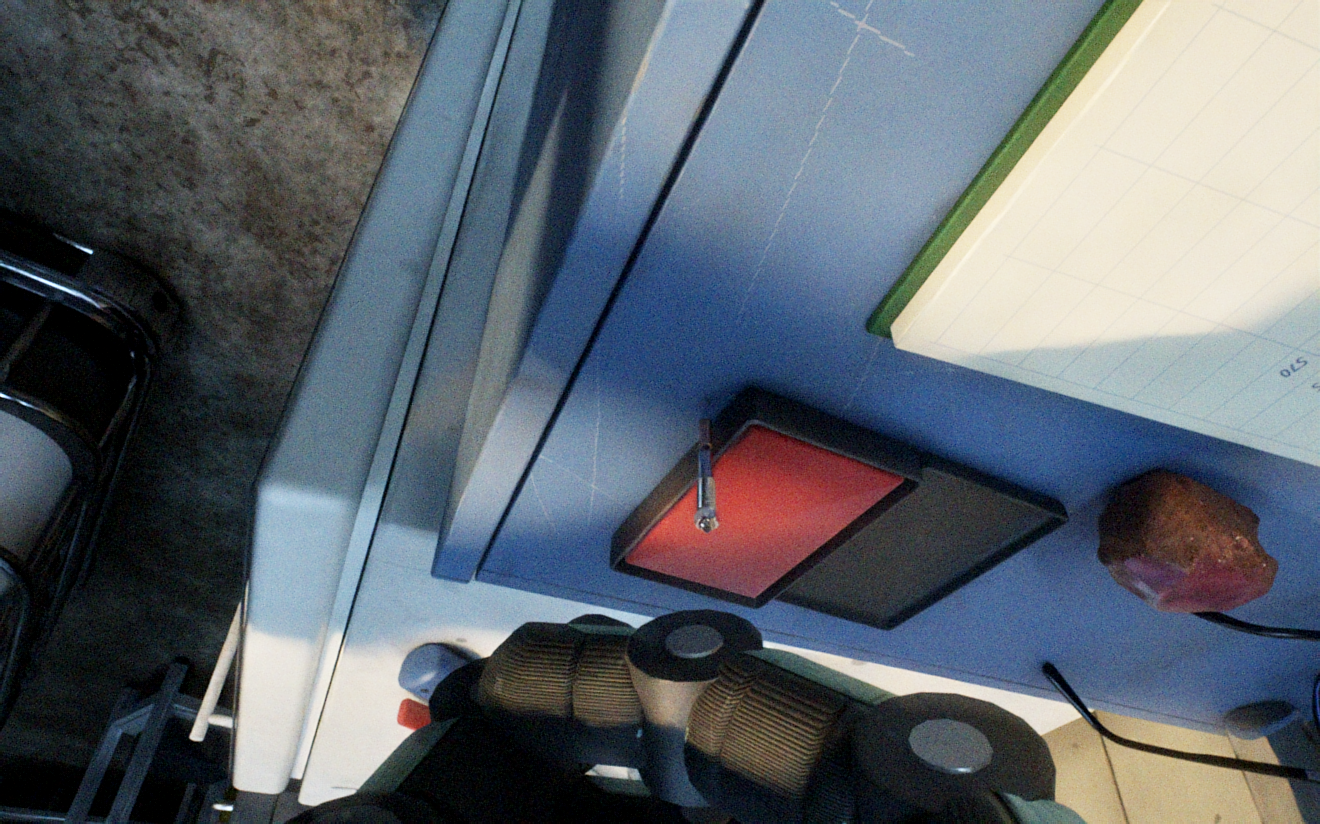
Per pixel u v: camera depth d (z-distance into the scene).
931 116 0.208
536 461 0.319
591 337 0.275
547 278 0.262
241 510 1.998
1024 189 0.208
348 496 0.454
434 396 0.512
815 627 0.417
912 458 0.300
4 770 3.520
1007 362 0.254
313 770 0.759
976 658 0.440
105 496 1.745
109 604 2.374
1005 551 0.349
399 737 0.690
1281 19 0.175
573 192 0.261
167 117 1.220
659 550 0.339
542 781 0.136
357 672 0.594
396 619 0.531
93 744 3.257
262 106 1.204
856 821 0.102
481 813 0.123
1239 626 0.339
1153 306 0.236
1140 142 0.198
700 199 0.228
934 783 0.096
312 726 0.720
